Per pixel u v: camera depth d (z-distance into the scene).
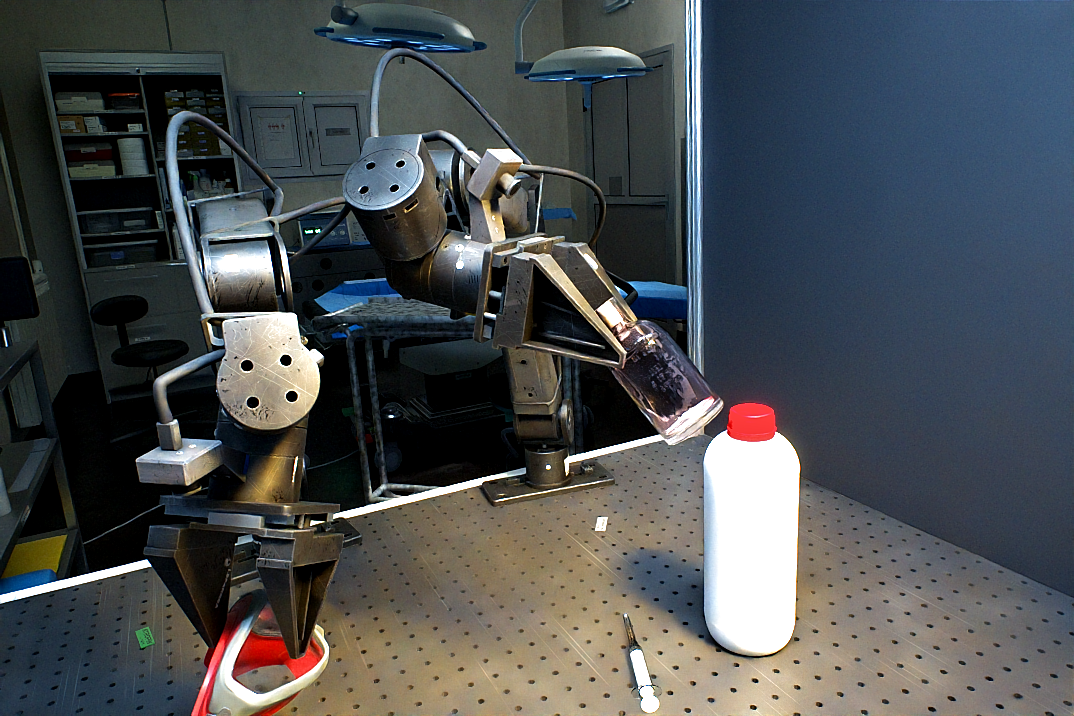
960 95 0.784
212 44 5.309
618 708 0.641
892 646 0.701
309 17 5.551
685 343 5.538
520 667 0.707
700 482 1.087
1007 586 0.786
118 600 0.860
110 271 4.745
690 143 1.159
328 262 5.496
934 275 0.843
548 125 6.558
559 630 0.755
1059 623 0.721
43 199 5.046
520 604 0.805
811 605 0.773
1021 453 0.785
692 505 1.015
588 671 0.691
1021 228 0.749
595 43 6.021
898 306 0.892
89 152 4.663
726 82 1.095
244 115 5.455
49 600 0.869
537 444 1.080
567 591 0.825
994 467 0.814
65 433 4.316
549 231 6.760
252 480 0.504
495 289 0.541
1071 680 0.643
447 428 3.525
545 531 0.966
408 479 3.362
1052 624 0.720
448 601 0.819
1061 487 0.753
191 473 0.442
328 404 4.586
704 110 1.148
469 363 3.538
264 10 5.412
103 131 4.656
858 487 0.990
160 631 0.794
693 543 0.913
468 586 0.846
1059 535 0.763
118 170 5.185
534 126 6.502
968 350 0.820
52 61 4.407
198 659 0.746
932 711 0.623
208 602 0.533
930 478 0.889
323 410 4.469
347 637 0.764
